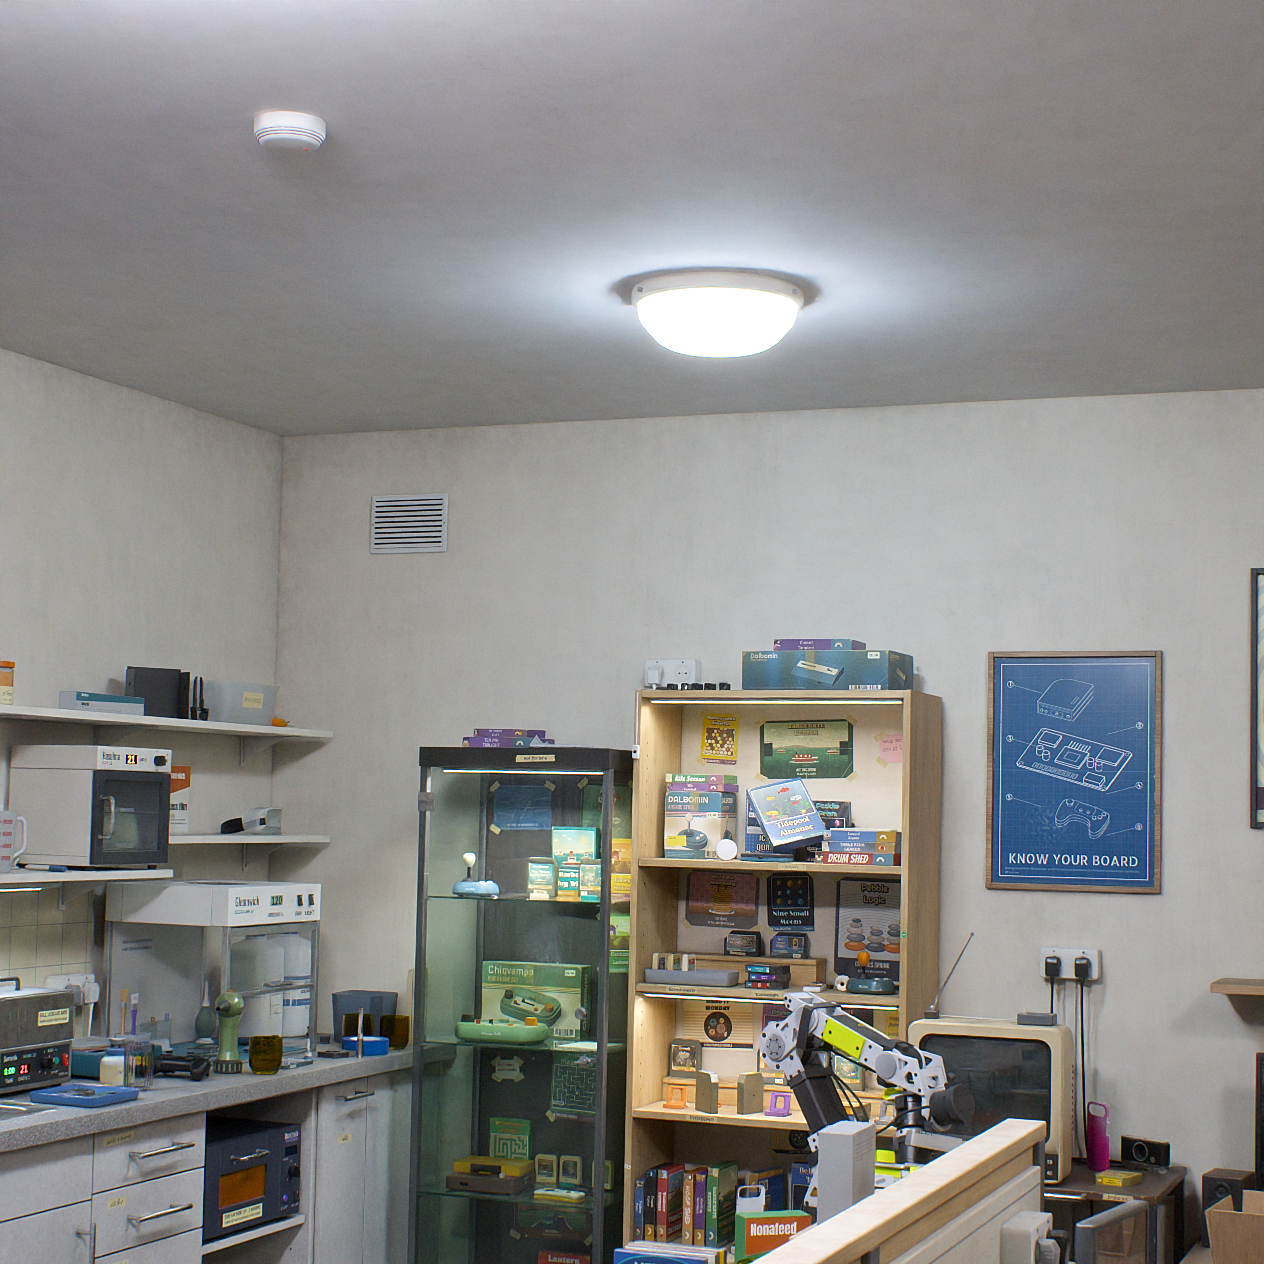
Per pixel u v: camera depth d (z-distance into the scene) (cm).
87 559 545.7
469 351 508.8
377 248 415.5
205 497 595.1
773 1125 529.0
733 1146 562.0
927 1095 359.9
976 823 548.1
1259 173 353.4
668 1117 539.3
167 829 531.0
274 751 625.9
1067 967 532.6
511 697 599.0
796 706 564.8
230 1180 528.3
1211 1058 522.1
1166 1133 524.7
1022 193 368.7
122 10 291.2
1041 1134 317.4
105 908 551.5
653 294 434.9
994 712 548.3
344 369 533.0
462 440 610.8
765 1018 561.3
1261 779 522.6
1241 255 405.3
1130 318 459.2
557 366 524.0
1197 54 298.8
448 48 304.0
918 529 559.5
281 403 580.6
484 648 603.2
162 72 316.2
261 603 621.2
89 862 504.5
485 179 368.0
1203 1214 502.7
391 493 618.0
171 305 467.1
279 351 513.1
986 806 545.9
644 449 589.8
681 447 585.8
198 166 363.5
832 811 551.9
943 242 401.9
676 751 572.5
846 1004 526.8
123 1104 458.2
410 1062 570.3
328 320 478.9
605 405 573.6
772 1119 530.9
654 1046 556.7
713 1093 537.9
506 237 405.5
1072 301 445.4
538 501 600.5
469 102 327.5
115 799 537.0
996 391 542.3
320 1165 536.1
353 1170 550.1
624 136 342.6
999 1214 291.9
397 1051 569.9
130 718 524.9
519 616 600.0
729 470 580.2
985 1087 496.9
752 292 429.9
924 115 328.7
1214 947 523.9
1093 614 541.0
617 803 581.3
